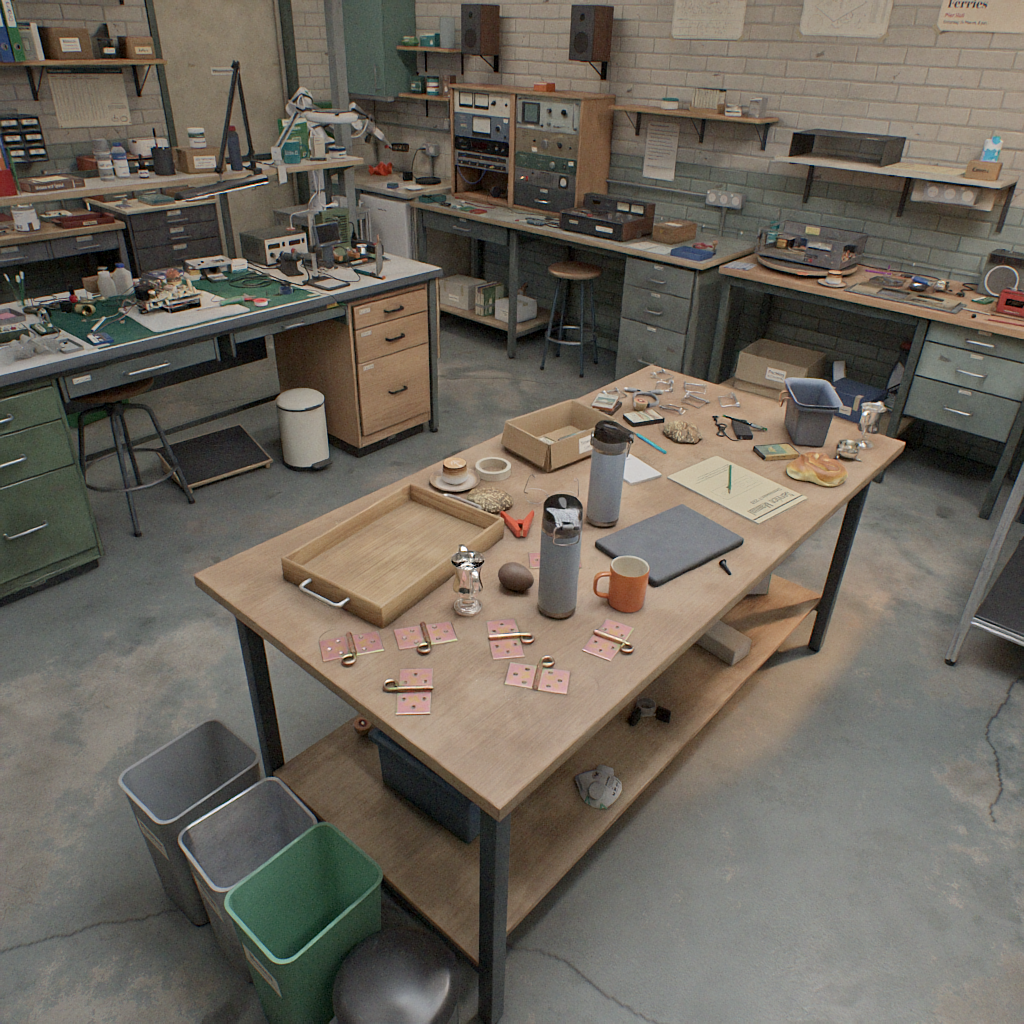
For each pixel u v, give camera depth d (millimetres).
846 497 2123
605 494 1894
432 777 1818
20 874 2001
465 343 5419
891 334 4143
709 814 2207
